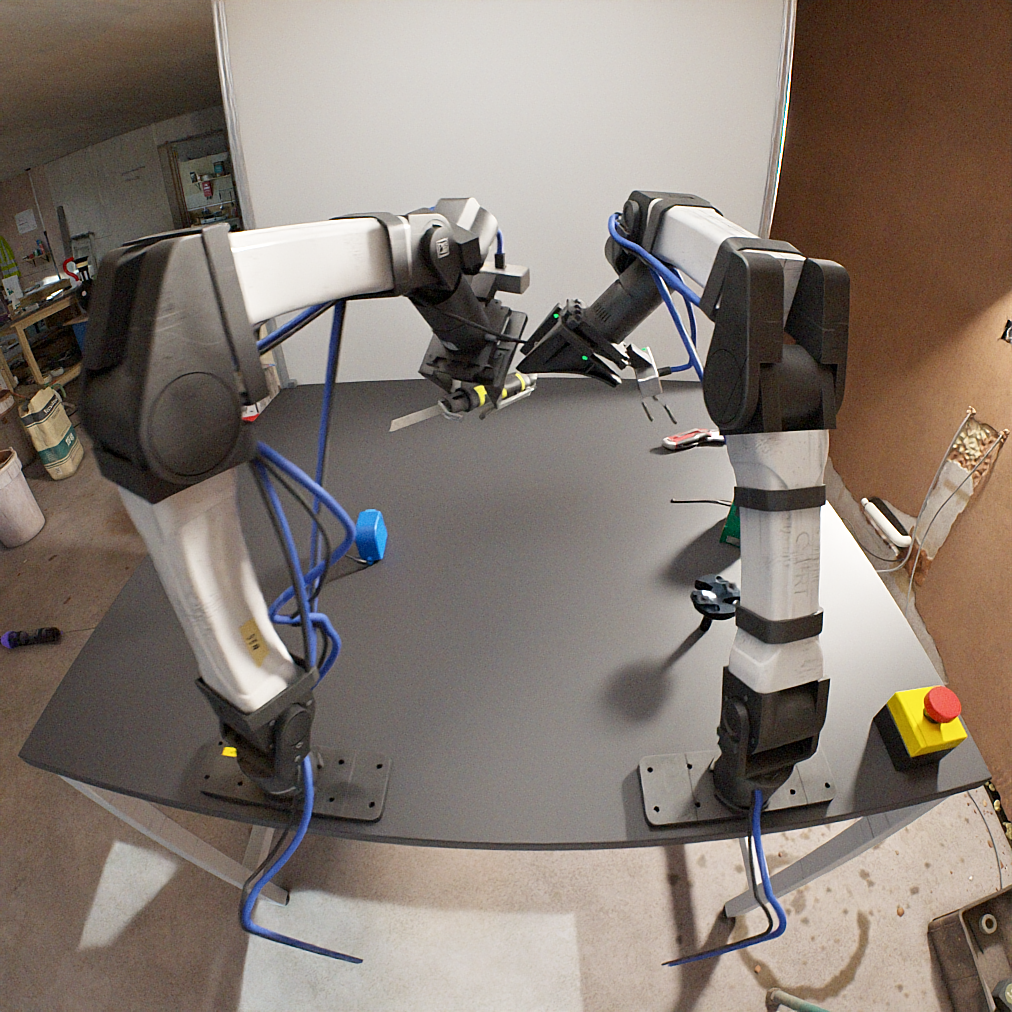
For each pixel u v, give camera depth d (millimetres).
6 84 1598
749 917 916
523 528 741
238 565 303
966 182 1073
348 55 738
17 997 623
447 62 754
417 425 998
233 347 235
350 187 906
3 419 2399
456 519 761
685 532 726
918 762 404
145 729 469
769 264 283
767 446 318
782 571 330
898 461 1608
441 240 375
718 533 722
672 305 440
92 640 563
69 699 487
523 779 447
